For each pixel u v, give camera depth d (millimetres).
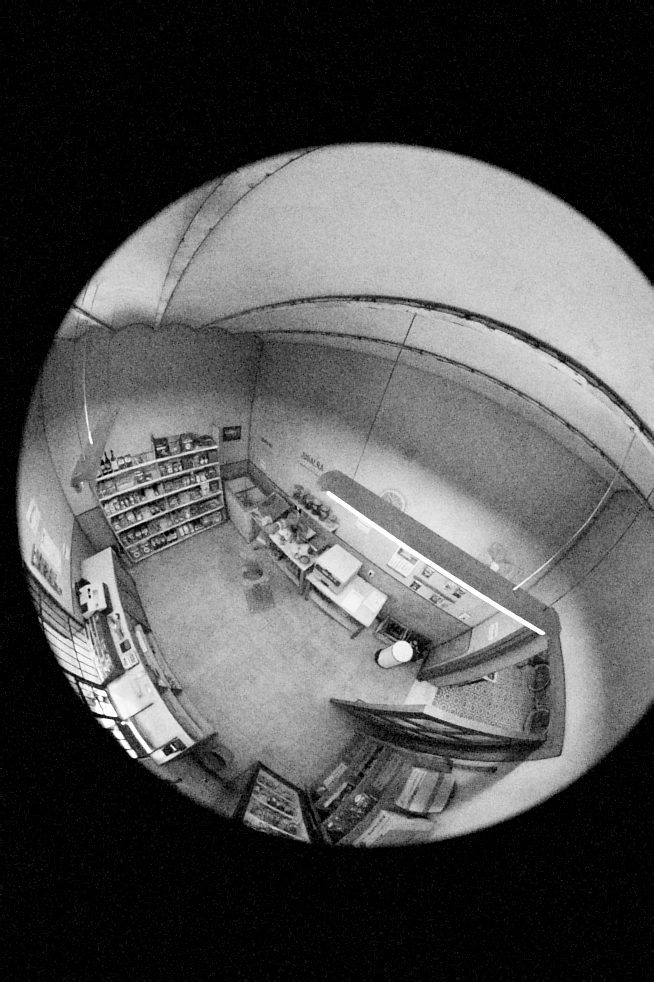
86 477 232
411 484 1893
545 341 274
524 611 505
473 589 579
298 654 2050
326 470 2424
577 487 1059
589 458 902
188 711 712
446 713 469
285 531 2726
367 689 1890
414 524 727
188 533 2619
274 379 2432
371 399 1811
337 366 1866
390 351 1440
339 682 1887
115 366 700
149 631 1148
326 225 172
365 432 1970
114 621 602
